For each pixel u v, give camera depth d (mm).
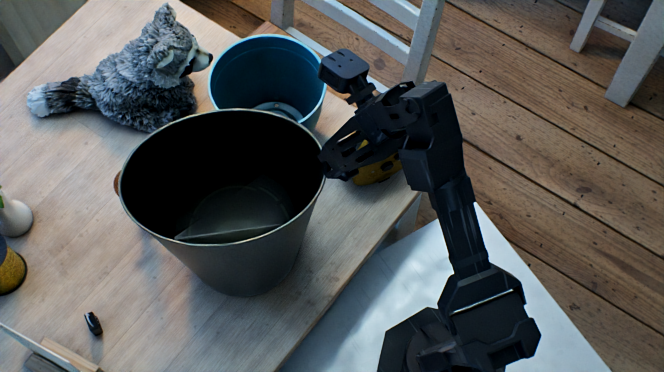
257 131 1284
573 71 2471
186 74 1461
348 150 1102
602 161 2350
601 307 2190
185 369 1390
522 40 2506
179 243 1160
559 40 2504
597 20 2341
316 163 1245
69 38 1643
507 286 1119
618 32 2336
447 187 1050
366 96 1089
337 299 1597
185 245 1170
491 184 2328
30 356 1372
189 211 1386
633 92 2328
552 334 1566
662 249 2248
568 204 2303
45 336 1416
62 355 1370
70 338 1414
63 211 1503
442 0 1634
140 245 1475
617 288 2208
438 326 1491
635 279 2217
